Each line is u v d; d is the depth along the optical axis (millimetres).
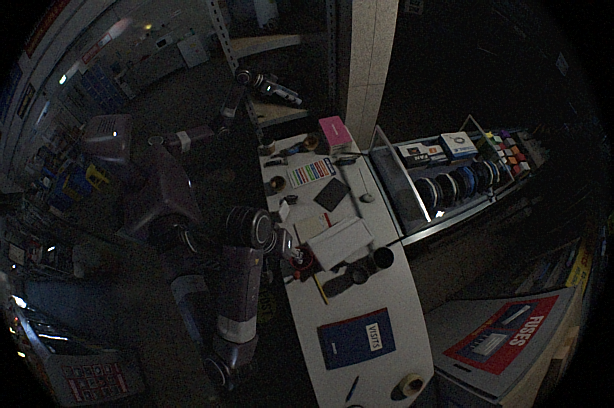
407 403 419
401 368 510
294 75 1187
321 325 637
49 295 1565
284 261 757
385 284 672
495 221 1381
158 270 1743
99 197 2382
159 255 405
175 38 3099
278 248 387
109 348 1051
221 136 869
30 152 2301
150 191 444
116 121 311
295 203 846
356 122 1021
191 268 398
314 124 1445
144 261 1801
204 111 2749
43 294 1555
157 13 2308
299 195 869
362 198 816
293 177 905
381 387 486
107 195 2354
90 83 2545
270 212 850
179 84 3457
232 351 261
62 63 1432
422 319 585
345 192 842
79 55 1758
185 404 1054
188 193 607
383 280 679
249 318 293
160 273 1727
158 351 1343
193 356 1338
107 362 812
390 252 640
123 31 2186
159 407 971
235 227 297
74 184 2084
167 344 1386
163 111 3037
